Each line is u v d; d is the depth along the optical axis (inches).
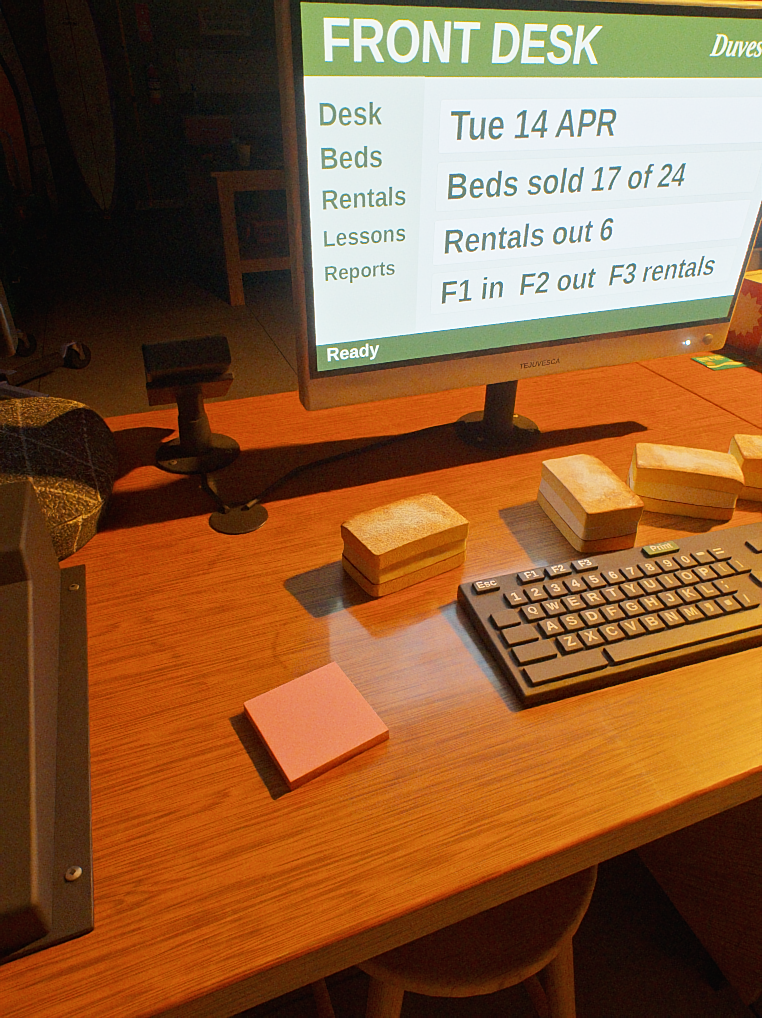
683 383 39.38
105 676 20.23
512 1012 43.87
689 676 20.38
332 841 15.97
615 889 50.49
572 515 25.59
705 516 27.42
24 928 13.67
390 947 15.26
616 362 30.80
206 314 166.43
